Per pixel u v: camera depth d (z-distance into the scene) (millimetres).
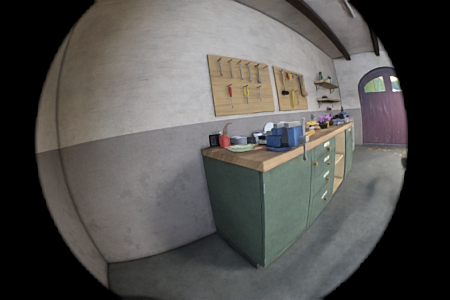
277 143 774
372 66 2202
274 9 1570
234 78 1390
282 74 1729
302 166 849
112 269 688
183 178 1170
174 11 1048
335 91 3203
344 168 1573
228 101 1358
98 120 823
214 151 1039
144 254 961
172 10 1036
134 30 890
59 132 633
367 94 2793
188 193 1193
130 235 918
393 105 1982
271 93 1674
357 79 2803
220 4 1303
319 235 953
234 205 920
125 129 934
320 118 1433
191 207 1206
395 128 2035
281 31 1890
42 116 388
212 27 1266
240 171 797
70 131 695
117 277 615
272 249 748
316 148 958
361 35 1558
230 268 854
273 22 1796
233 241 1037
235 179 856
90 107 781
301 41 2239
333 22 1558
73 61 635
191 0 1120
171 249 1097
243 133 1480
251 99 1506
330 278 468
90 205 764
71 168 696
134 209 957
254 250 793
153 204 1038
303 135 660
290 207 804
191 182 1206
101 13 666
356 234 730
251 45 1537
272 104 1683
